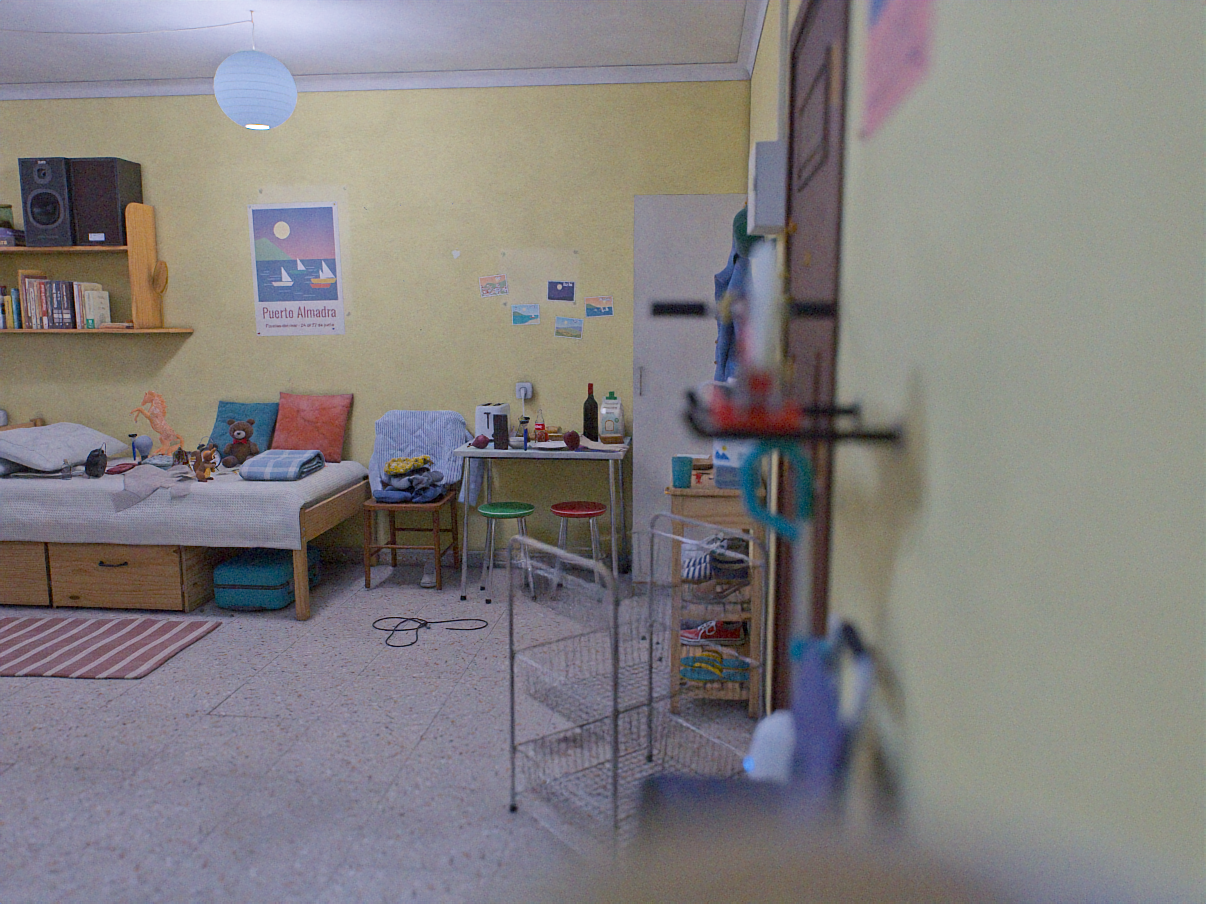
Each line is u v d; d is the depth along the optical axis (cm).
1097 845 56.8
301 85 478.5
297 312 497.6
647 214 426.1
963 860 27.5
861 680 108.4
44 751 292.5
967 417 85.3
